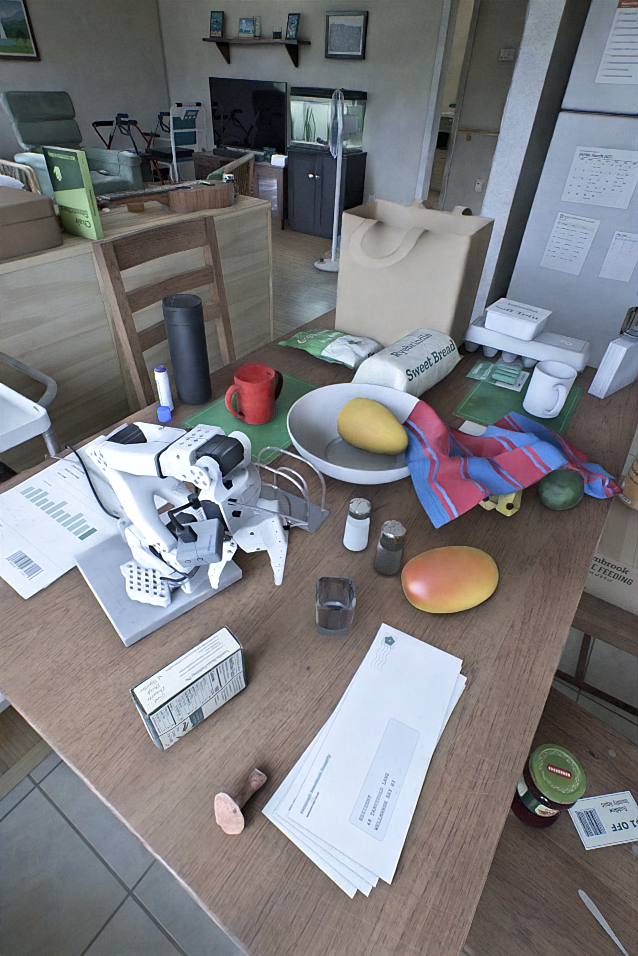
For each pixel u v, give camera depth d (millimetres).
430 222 1195
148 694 463
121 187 4270
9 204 1182
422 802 479
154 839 448
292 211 4820
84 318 1432
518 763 509
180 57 5101
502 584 688
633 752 802
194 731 521
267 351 1217
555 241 2342
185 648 594
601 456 932
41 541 711
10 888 985
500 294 2811
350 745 511
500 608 657
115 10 4655
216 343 1933
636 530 1033
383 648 598
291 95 4250
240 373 945
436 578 606
